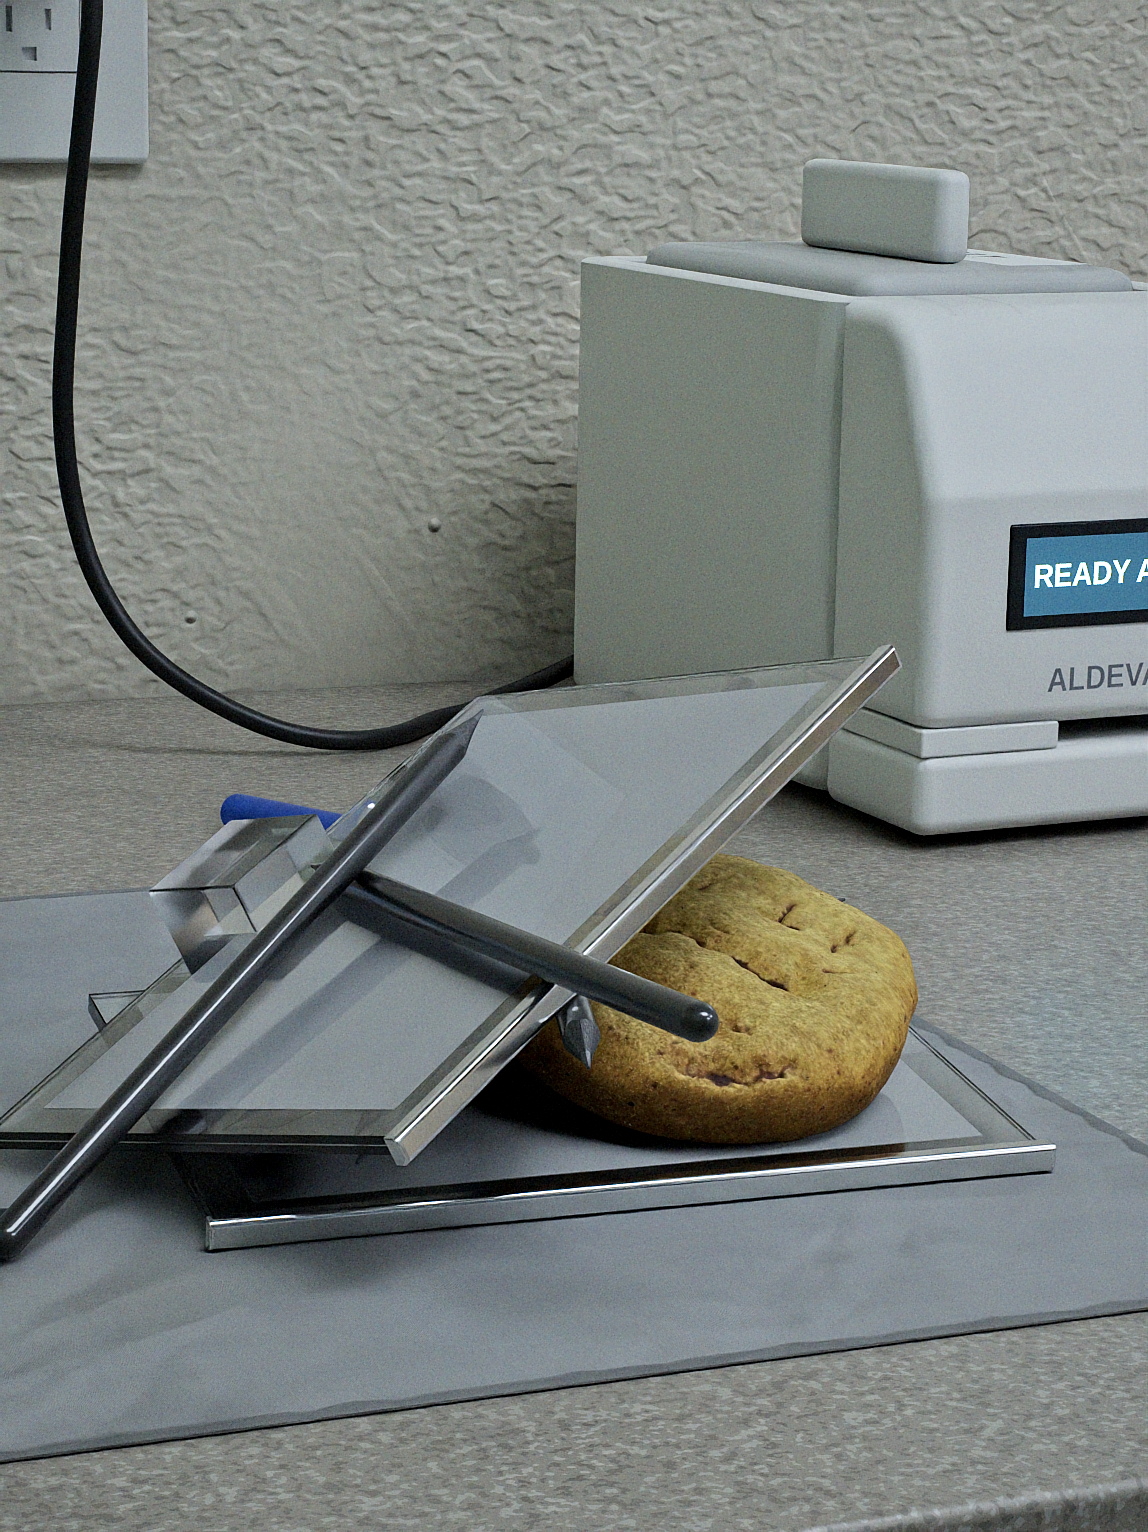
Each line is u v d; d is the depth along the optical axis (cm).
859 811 106.6
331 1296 65.4
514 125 123.6
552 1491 57.2
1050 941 92.0
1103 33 131.3
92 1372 61.6
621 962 73.7
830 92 127.7
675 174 126.1
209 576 122.6
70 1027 82.3
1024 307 102.6
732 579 110.3
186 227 120.0
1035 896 96.7
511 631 127.2
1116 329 102.9
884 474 101.4
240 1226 67.6
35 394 119.1
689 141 126.1
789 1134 72.3
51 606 120.7
